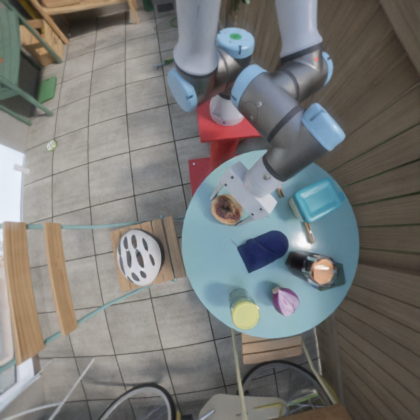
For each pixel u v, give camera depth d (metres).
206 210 0.399
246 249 0.377
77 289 1.038
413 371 0.375
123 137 1.201
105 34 1.401
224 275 0.377
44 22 1.199
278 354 0.589
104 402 0.920
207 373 0.971
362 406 0.580
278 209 0.400
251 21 0.854
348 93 0.449
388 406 0.464
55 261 0.398
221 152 0.585
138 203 1.128
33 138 1.208
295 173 0.194
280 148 0.179
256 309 0.287
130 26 1.416
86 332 0.996
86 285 1.044
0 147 0.981
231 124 0.428
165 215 1.118
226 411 0.675
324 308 0.367
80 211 1.116
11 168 1.058
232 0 0.393
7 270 0.275
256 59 0.983
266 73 0.155
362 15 0.324
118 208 1.122
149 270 0.531
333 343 0.757
